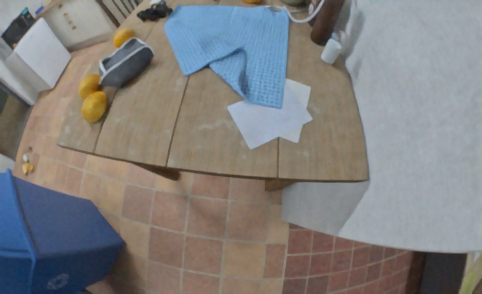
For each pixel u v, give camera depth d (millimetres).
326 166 263
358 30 291
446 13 65
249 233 881
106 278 699
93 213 789
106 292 649
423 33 120
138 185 974
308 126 290
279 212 924
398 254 739
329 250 821
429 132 136
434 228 98
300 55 359
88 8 1048
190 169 263
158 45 378
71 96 1275
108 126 292
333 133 286
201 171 263
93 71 358
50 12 851
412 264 673
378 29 222
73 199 706
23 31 611
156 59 357
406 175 174
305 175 259
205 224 898
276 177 259
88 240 544
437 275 358
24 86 1037
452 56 81
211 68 340
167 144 278
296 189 718
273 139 281
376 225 216
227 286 755
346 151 273
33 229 270
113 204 915
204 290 740
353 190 313
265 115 296
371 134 274
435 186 115
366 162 264
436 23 89
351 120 296
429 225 108
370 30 248
